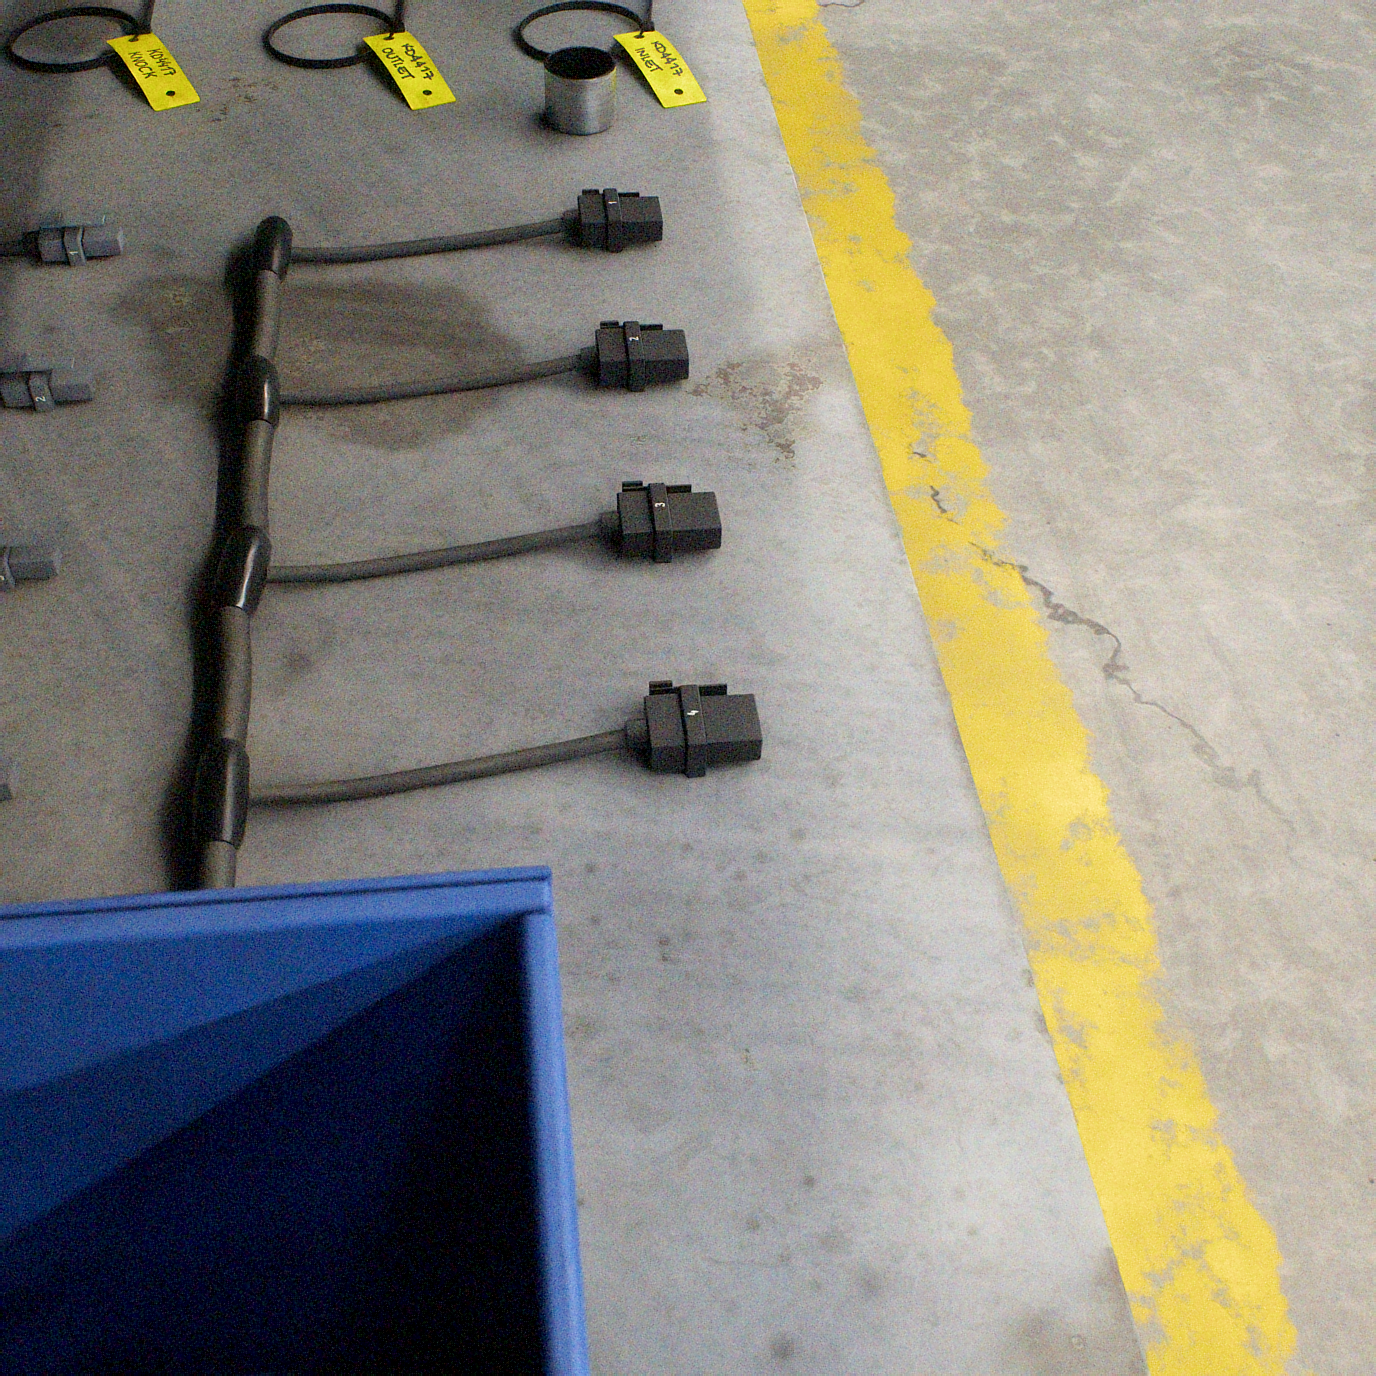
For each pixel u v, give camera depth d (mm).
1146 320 896
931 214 961
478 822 424
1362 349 884
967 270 923
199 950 222
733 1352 336
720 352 561
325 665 459
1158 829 662
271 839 419
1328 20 1140
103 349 552
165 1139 254
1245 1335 526
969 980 397
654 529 483
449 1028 242
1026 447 821
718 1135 368
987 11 1134
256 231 584
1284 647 733
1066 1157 367
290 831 421
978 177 990
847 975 397
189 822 422
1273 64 1095
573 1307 187
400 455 520
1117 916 633
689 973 396
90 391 529
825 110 1037
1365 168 1010
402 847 418
